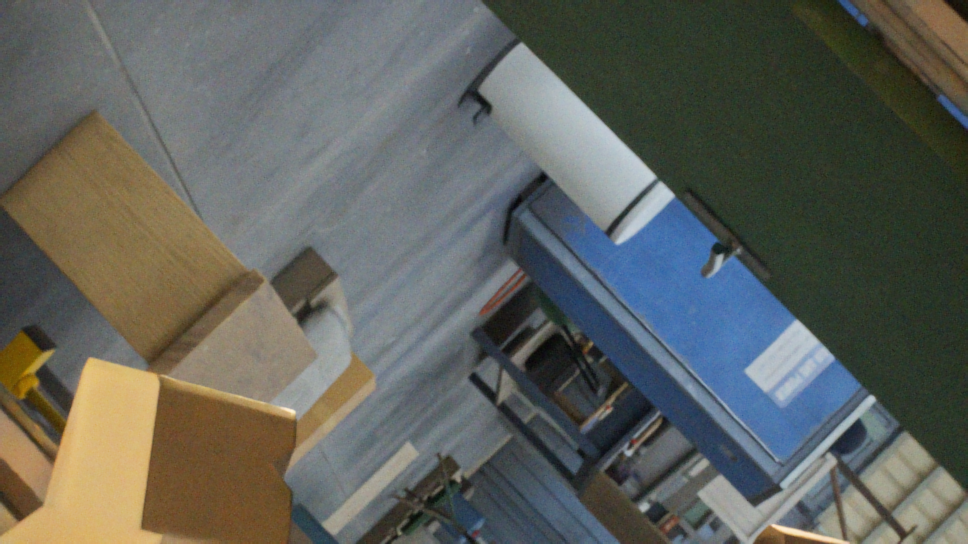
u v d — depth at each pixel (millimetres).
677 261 8905
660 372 8974
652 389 9412
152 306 4130
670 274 8896
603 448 11321
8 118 3872
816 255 2762
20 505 2154
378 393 10497
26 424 2095
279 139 5418
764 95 2490
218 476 151
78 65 3935
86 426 150
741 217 2891
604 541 19421
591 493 12141
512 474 19539
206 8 4227
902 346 2757
